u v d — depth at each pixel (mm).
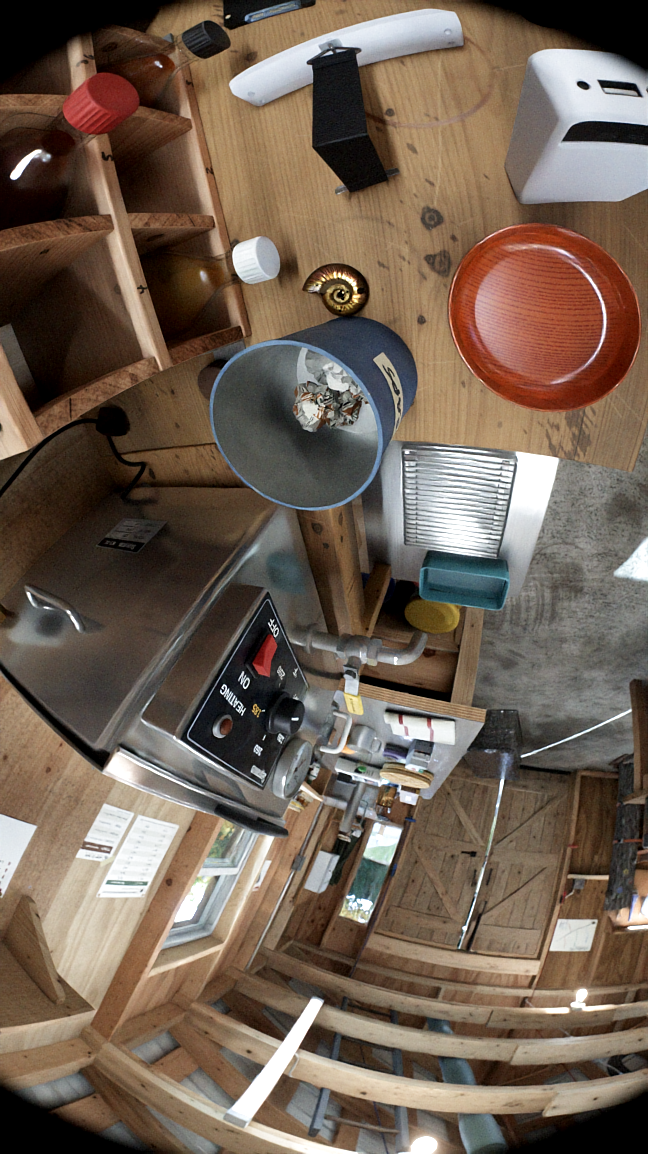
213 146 114
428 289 177
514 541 589
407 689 833
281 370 230
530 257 130
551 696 1971
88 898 493
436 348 208
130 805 662
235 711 221
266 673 230
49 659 212
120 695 183
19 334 172
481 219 127
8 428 107
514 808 2739
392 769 992
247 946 1290
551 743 2474
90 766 466
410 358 215
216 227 165
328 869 2025
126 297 139
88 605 247
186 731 174
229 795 287
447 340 200
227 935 986
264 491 213
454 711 629
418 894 2347
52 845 366
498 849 2478
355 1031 818
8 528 321
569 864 2080
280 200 149
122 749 163
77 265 123
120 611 236
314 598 411
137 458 404
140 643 210
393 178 121
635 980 913
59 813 393
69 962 371
